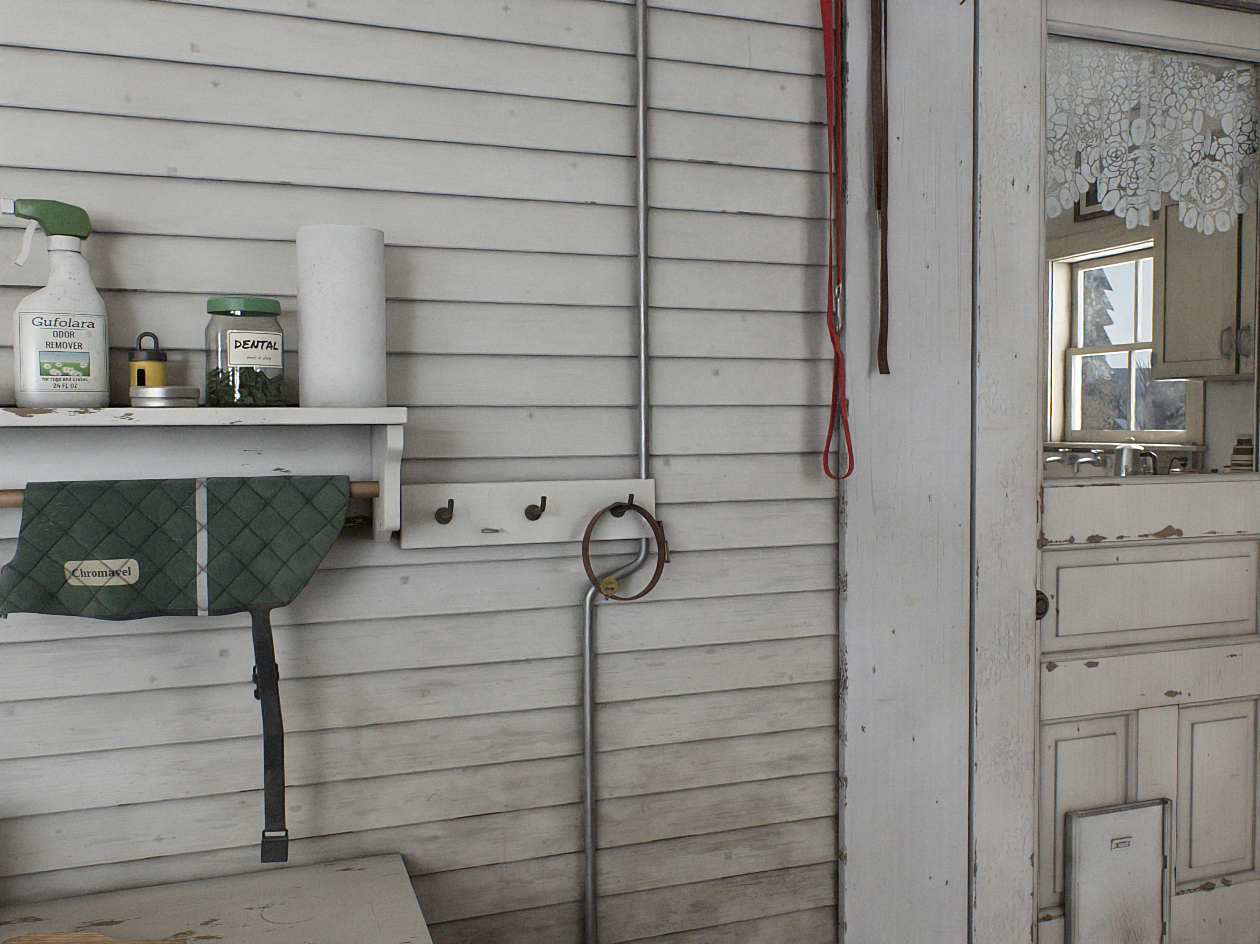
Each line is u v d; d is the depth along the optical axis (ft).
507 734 5.277
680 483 5.525
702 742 5.640
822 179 5.748
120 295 4.647
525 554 5.262
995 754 6.114
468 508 5.089
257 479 4.480
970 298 5.973
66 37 4.523
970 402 5.998
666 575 5.526
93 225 4.583
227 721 4.837
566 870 5.408
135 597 4.279
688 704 5.599
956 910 6.093
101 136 4.590
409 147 5.025
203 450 4.693
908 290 5.839
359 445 4.912
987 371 6.001
